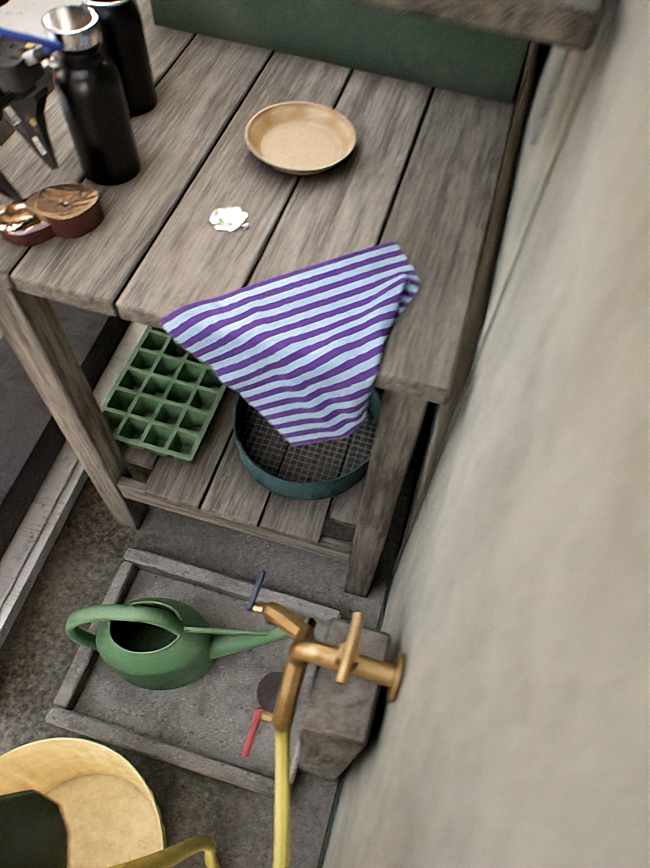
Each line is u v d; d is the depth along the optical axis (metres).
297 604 1.355
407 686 0.556
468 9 0.379
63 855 0.398
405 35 0.935
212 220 0.798
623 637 0.148
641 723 0.129
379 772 0.594
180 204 0.812
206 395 1.349
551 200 0.471
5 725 1.256
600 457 0.200
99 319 1.479
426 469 1.198
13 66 0.601
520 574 0.262
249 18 0.978
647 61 0.281
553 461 0.258
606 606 0.163
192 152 0.867
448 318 0.740
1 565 1.269
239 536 1.489
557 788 0.163
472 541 0.412
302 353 0.701
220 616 1.379
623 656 0.145
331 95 0.956
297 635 0.710
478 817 0.228
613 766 0.136
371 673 0.627
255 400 0.798
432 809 0.311
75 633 1.179
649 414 0.169
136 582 1.406
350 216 0.820
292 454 1.327
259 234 0.793
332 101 0.949
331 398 0.740
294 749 1.254
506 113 0.961
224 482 1.284
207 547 1.470
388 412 0.803
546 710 0.187
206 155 0.870
